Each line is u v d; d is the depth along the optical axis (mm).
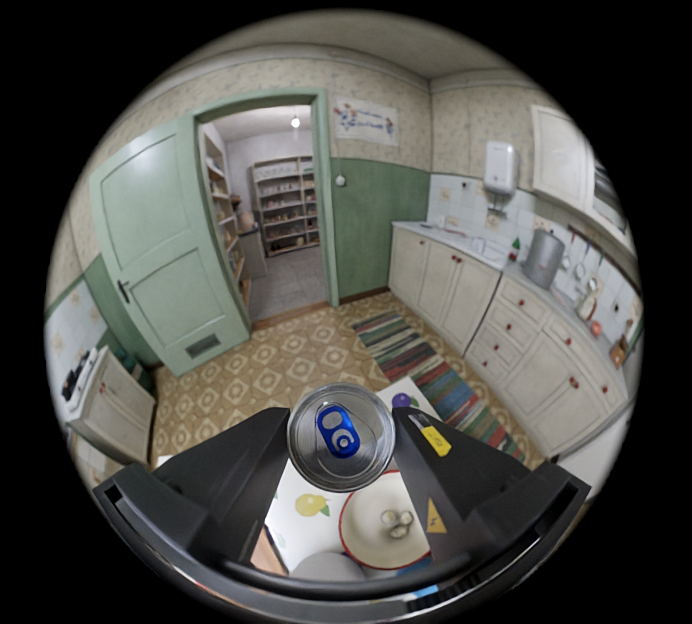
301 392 1205
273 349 1527
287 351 1505
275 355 1473
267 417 75
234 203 2550
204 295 1145
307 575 72
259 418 73
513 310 768
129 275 596
